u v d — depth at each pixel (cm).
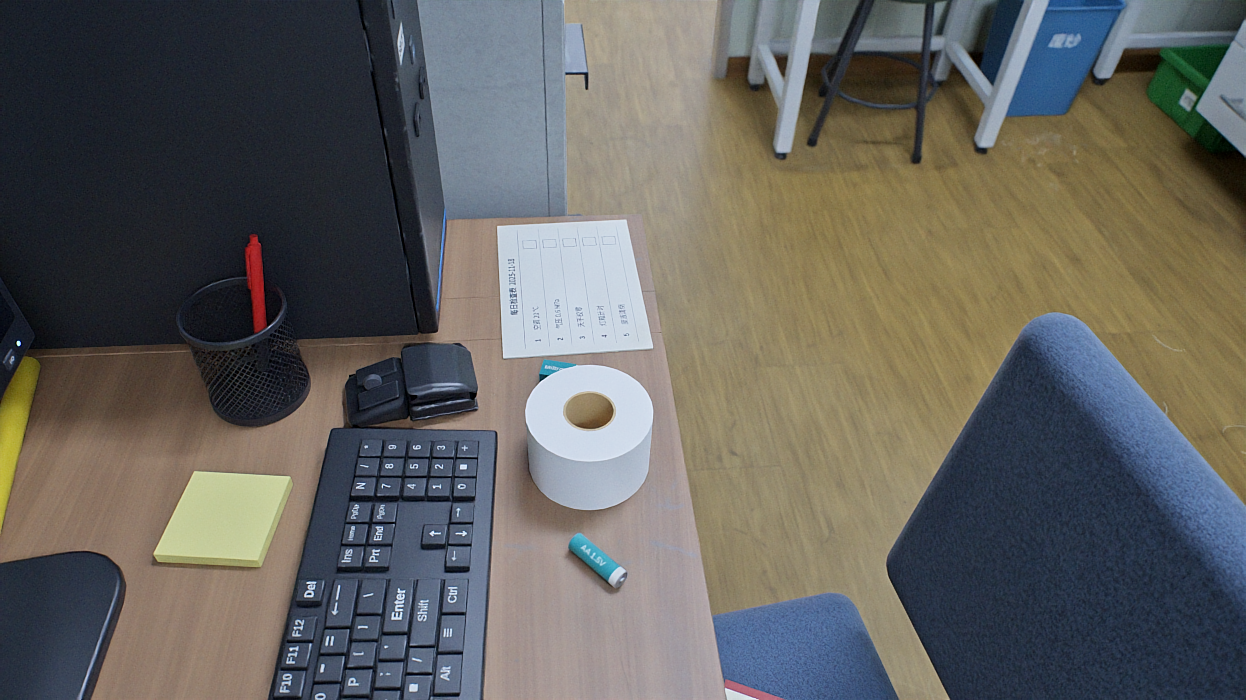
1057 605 65.9
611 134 250.4
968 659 76.6
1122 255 218.6
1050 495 65.8
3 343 65.0
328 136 68.0
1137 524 58.4
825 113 243.2
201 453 73.8
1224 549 53.2
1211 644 53.8
